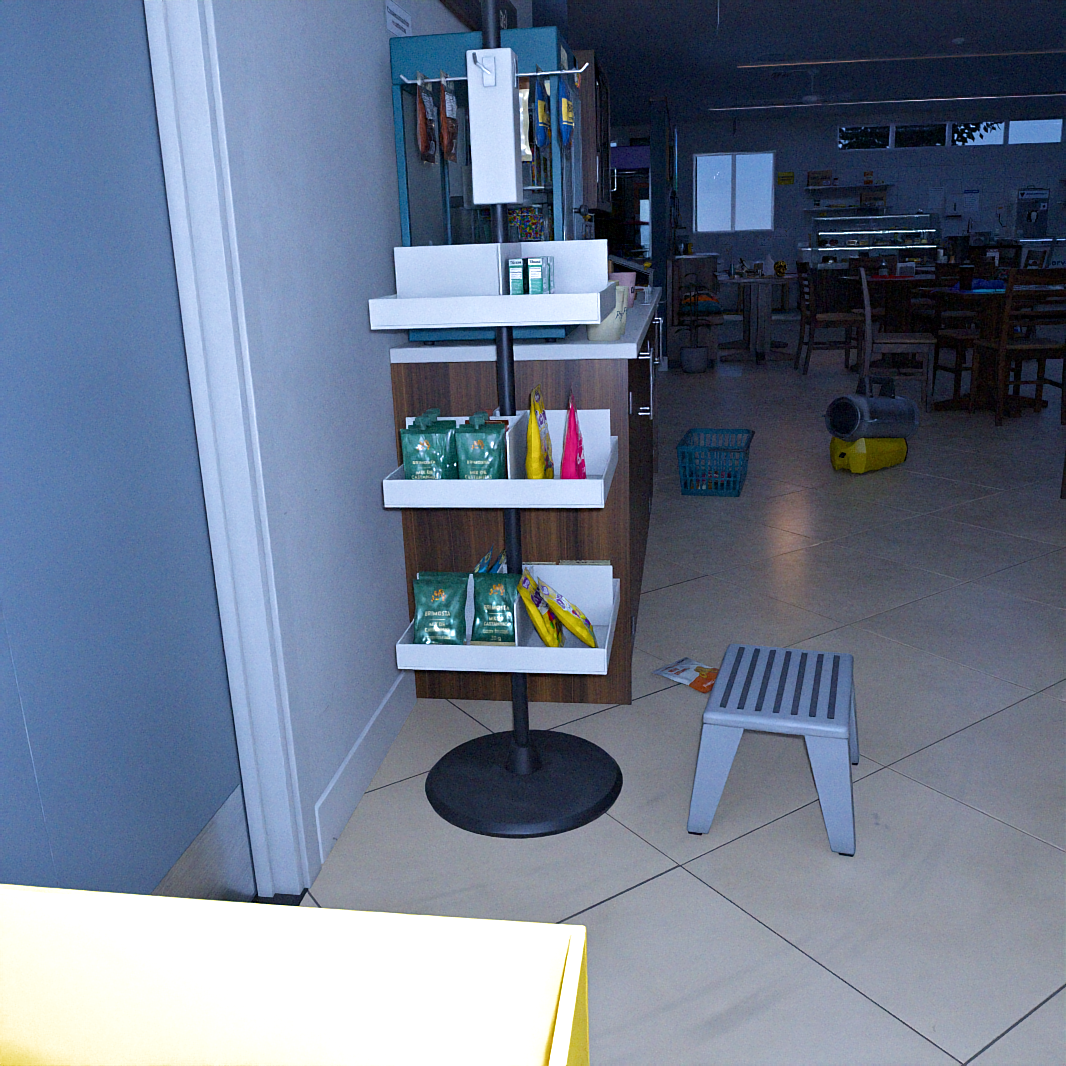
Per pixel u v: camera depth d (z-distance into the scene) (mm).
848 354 8477
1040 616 2990
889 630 2933
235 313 1552
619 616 2468
